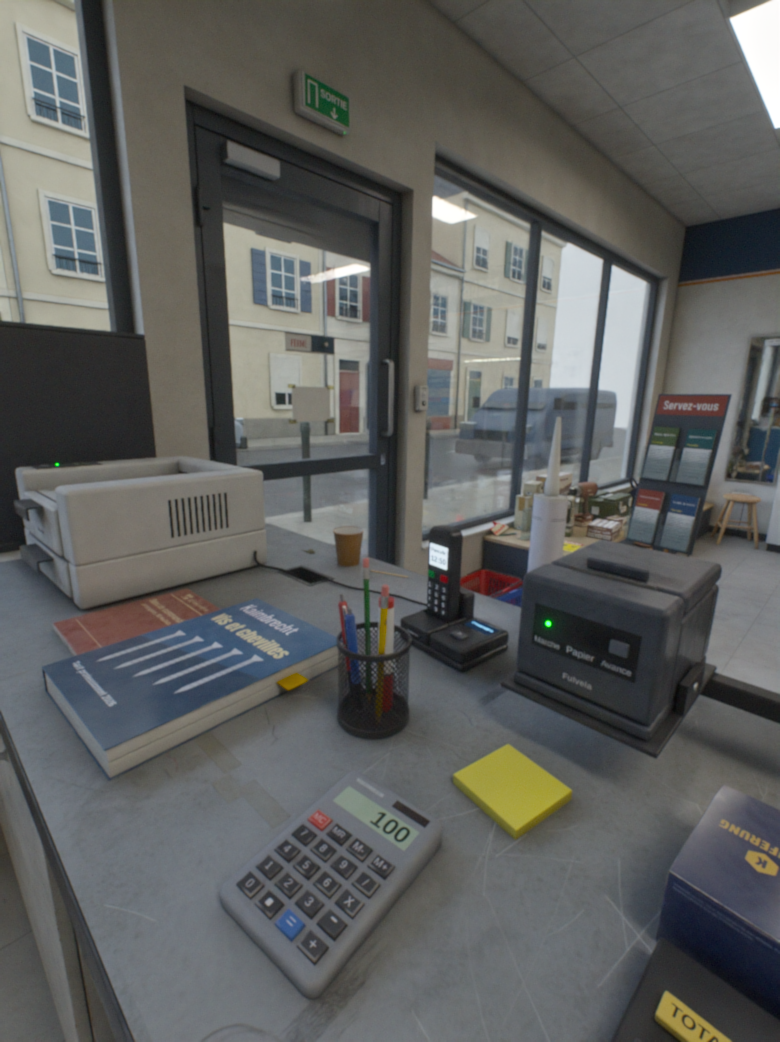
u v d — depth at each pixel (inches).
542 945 12.96
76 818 16.60
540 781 18.02
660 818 16.99
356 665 20.06
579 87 107.10
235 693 21.79
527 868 15.09
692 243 189.61
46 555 34.87
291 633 26.98
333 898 13.50
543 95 110.10
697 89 107.12
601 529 124.66
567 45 94.56
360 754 19.81
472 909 13.85
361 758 19.59
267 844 15.75
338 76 75.14
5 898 50.53
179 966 12.34
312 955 12.09
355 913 13.04
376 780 18.47
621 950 12.87
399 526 106.01
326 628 30.62
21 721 21.47
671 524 77.96
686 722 22.14
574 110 115.57
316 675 25.29
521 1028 11.23
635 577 18.93
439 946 12.89
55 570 34.54
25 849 34.47
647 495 80.92
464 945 12.93
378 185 87.42
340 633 21.62
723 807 14.53
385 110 82.32
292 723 21.63
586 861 15.35
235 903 13.42
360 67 77.54
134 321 63.91
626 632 17.03
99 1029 29.51
